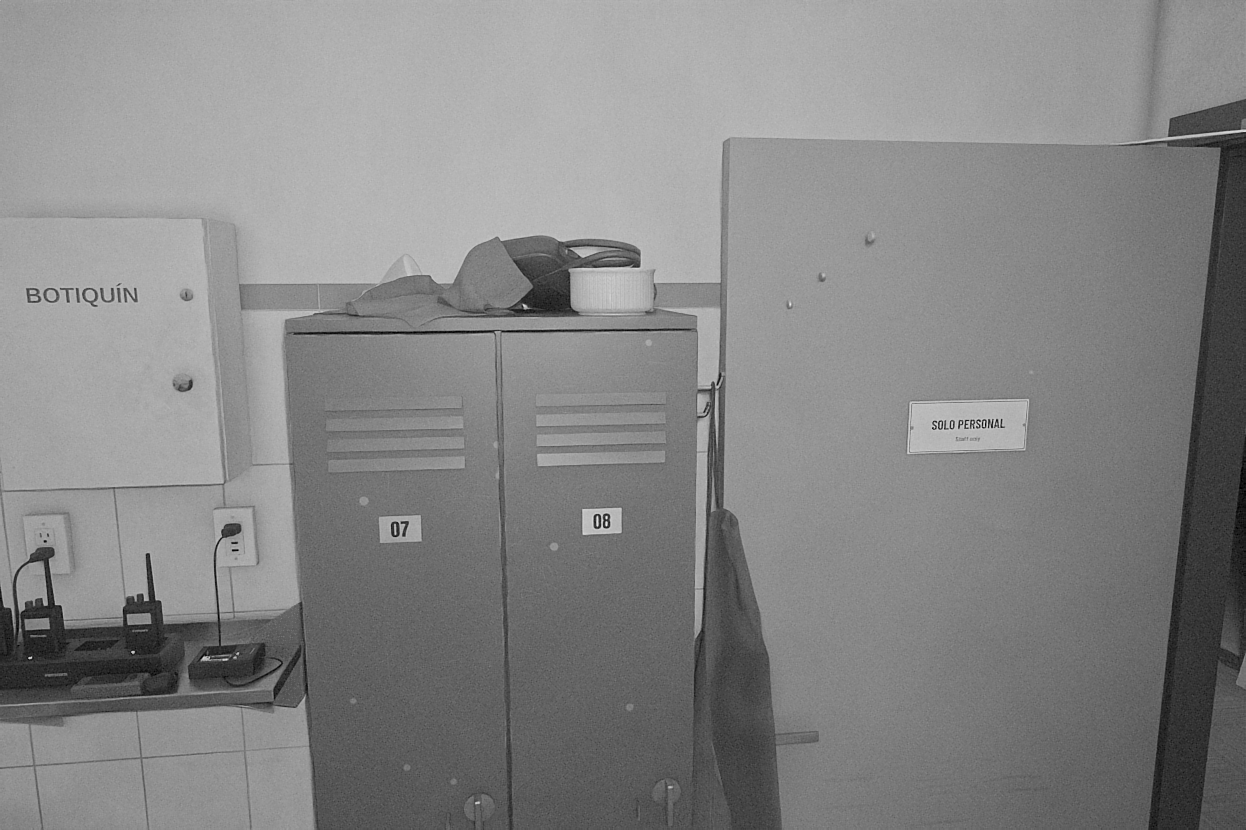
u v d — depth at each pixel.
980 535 1.564
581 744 1.282
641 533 1.241
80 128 1.446
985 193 1.461
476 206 1.551
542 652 1.251
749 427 1.469
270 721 1.655
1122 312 1.532
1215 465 1.654
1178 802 1.771
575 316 1.206
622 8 1.529
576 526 1.227
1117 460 1.579
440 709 1.244
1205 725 1.749
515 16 1.508
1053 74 1.653
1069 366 1.535
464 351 1.166
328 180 1.511
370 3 1.474
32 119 1.434
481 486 1.199
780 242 1.425
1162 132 1.656
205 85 1.460
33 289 1.331
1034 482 1.562
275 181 1.500
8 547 1.541
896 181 1.436
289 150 1.495
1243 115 1.453
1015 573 1.587
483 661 1.241
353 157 1.510
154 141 1.464
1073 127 1.675
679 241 1.610
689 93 1.569
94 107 1.443
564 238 1.581
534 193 1.561
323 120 1.494
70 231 1.326
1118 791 1.698
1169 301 1.541
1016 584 1.591
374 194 1.525
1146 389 1.563
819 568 1.530
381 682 1.226
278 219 1.510
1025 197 1.472
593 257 1.301
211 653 1.506
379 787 1.251
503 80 1.522
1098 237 1.503
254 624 1.606
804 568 1.526
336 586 1.195
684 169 1.589
